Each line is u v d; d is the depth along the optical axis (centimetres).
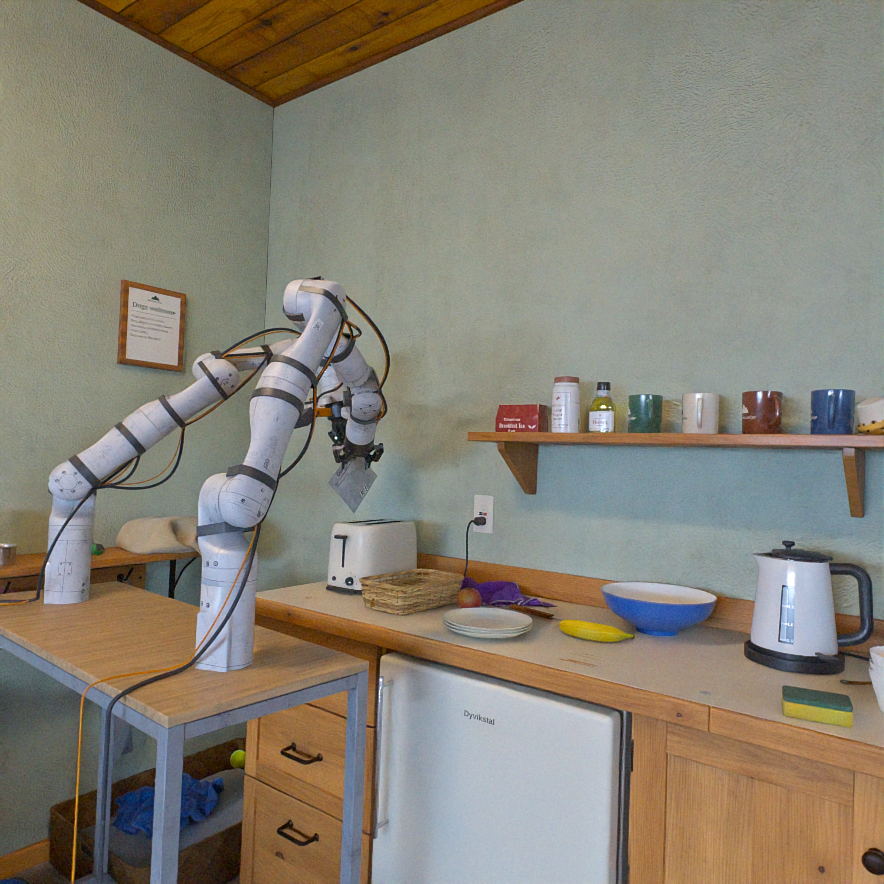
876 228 150.3
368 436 170.9
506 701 132.2
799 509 157.2
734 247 168.0
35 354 207.6
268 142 275.7
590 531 187.8
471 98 218.0
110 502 226.7
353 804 121.1
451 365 218.6
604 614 175.1
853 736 100.2
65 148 213.6
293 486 261.7
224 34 234.0
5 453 201.6
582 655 136.8
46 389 210.3
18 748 205.9
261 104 272.6
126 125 229.0
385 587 165.0
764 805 107.7
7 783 203.8
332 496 248.7
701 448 170.9
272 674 114.1
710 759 111.9
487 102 214.2
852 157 153.6
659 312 178.6
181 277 246.0
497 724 133.2
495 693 133.7
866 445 130.9
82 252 218.2
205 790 223.1
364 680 122.6
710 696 115.2
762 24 166.2
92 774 223.7
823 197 156.7
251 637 118.9
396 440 231.3
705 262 172.1
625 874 125.7
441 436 219.9
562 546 192.8
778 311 161.5
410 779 145.5
